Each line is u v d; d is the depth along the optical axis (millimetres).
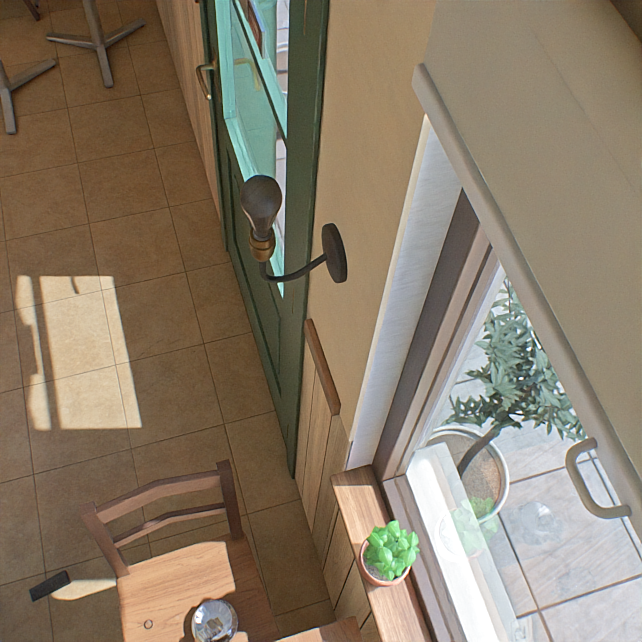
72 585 2417
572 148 492
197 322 2922
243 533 2074
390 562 1381
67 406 2722
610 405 518
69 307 2928
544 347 574
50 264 3023
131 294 2971
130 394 2758
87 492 2570
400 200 899
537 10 426
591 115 399
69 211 3159
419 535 1545
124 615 1954
